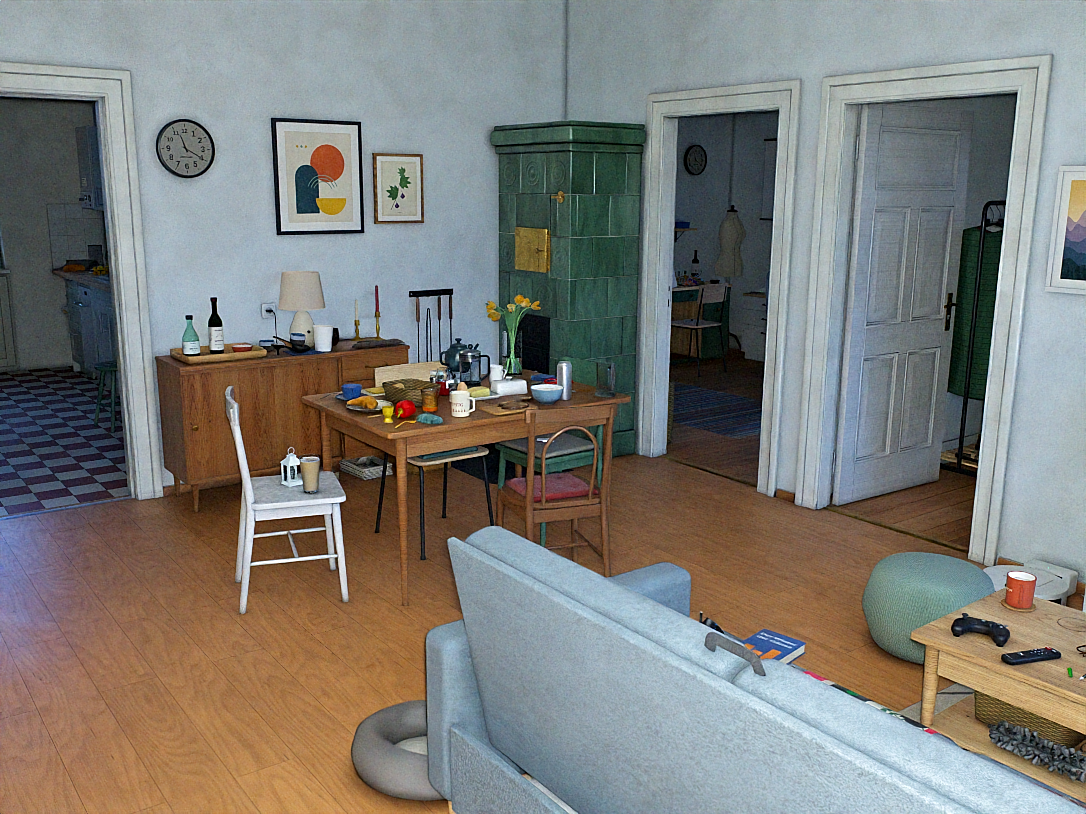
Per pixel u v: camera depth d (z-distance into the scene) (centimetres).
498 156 643.3
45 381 870.3
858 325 524.0
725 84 553.2
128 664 359.3
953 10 442.5
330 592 424.0
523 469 609.5
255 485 418.6
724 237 1011.5
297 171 564.8
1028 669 269.2
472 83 622.6
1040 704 268.0
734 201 1050.5
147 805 277.9
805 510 536.4
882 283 528.9
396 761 278.6
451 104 616.6
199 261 543.4
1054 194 417.1
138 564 453.7
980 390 576.5
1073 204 409.8
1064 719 263.4
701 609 409.6
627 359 631.9
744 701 165.7
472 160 632.5
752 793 172.2
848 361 525.2
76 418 734.2
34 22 477.4
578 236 591.5
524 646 224.7
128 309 524.9
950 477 599.8
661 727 189.0
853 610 409.7
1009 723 290.6
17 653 367.1
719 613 405.9
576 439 487.9
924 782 143.6
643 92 605.9
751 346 996.0
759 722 164.0
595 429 626.6
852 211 534.0
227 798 281.4
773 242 538.4
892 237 526.6
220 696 337.3
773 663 173.8
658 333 622.7
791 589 430.7
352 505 539.4
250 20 536.4
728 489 572.7
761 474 565.5
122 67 503.5
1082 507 423.8
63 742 308.9
